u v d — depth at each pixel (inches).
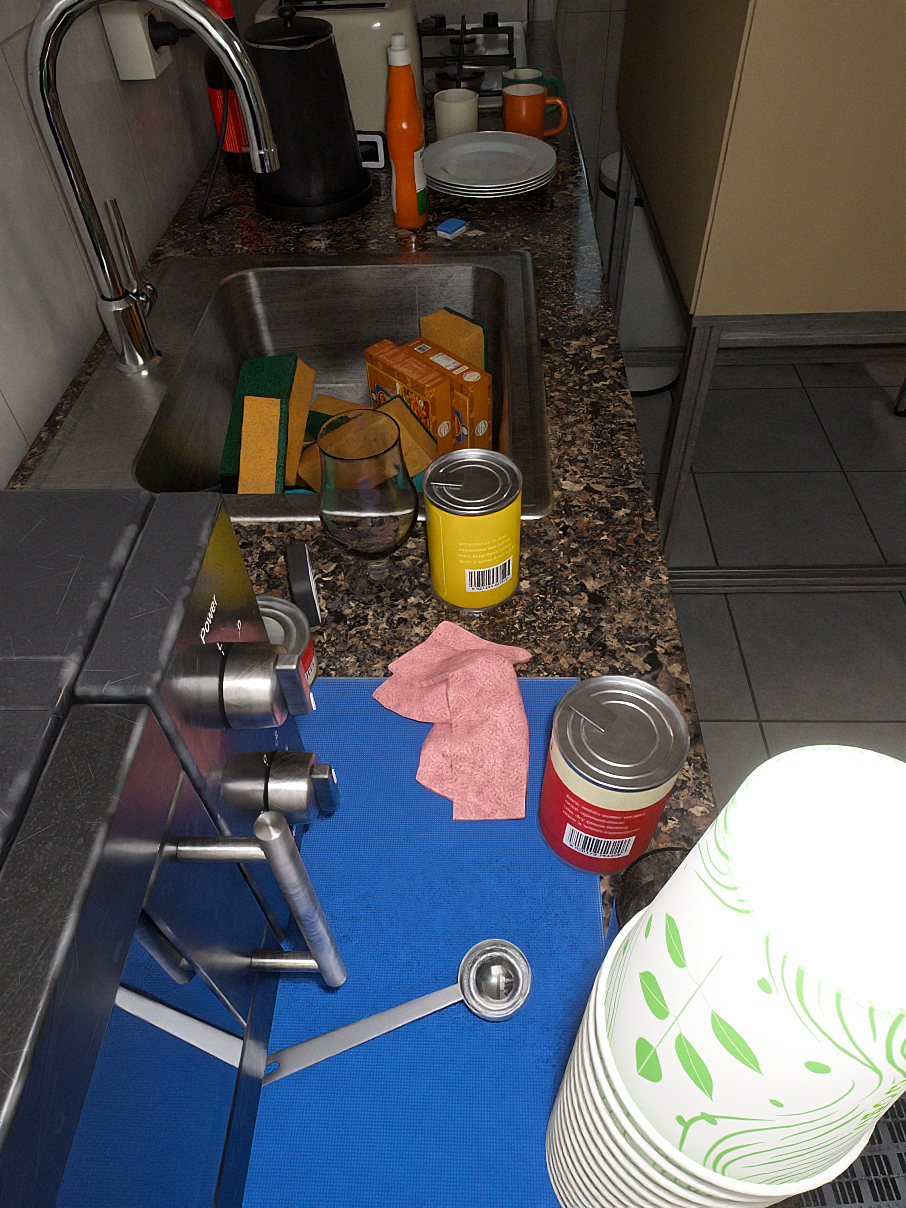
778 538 78.46
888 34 36.14
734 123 38.90
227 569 14.13
